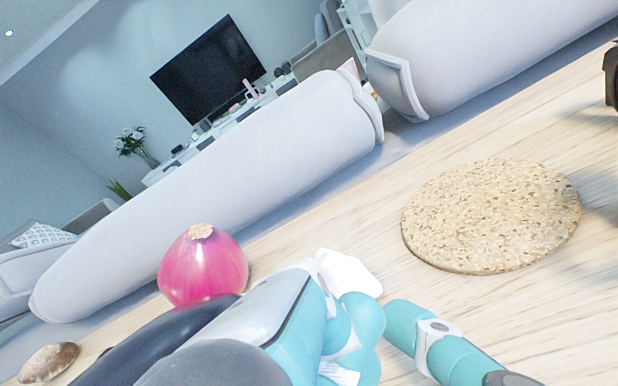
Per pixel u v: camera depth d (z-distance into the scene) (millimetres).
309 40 3985
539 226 155
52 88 4050
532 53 256
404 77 269
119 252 349
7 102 4110
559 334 124
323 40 3154
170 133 4511
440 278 170
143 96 4189
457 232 180
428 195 217
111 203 3588
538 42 249
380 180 277
